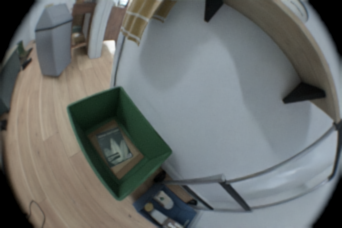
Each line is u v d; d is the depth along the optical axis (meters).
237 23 0.173
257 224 0.182
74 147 0.503
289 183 0.188
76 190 0.351
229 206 0.461
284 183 0.211
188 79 0.364
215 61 0.277
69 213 0.203
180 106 0.440
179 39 0.308
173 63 0.370
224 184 0.274
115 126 0.766
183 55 0.331
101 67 1.039
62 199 0.234
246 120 0.289
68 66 0.746
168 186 0.725
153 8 0.211
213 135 0.396
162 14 0.242
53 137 0.410
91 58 1.014
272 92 0.199
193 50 0.301
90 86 0.830
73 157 0.463
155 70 0.437
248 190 0.370
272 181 0.262
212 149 0.427
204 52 0.283
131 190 0.348
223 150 0.392
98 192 0.442
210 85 0.323
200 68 0.318
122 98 0.664
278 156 0.231
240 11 0.137
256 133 0.277
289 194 0.162
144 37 0.387
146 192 0.592
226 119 0.336
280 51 0.131
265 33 0.136
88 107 0.510
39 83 0.407
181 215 0.550
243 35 0.183
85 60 0.945
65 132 0.501
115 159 0.625
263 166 0.286
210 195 0.599
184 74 0.364
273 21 0.069
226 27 0.200
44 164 0.261
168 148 0.570
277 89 0.185
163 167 0.772
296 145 0.167
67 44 0.536
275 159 0.242
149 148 0.700
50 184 0.225
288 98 0.153
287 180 0.199
